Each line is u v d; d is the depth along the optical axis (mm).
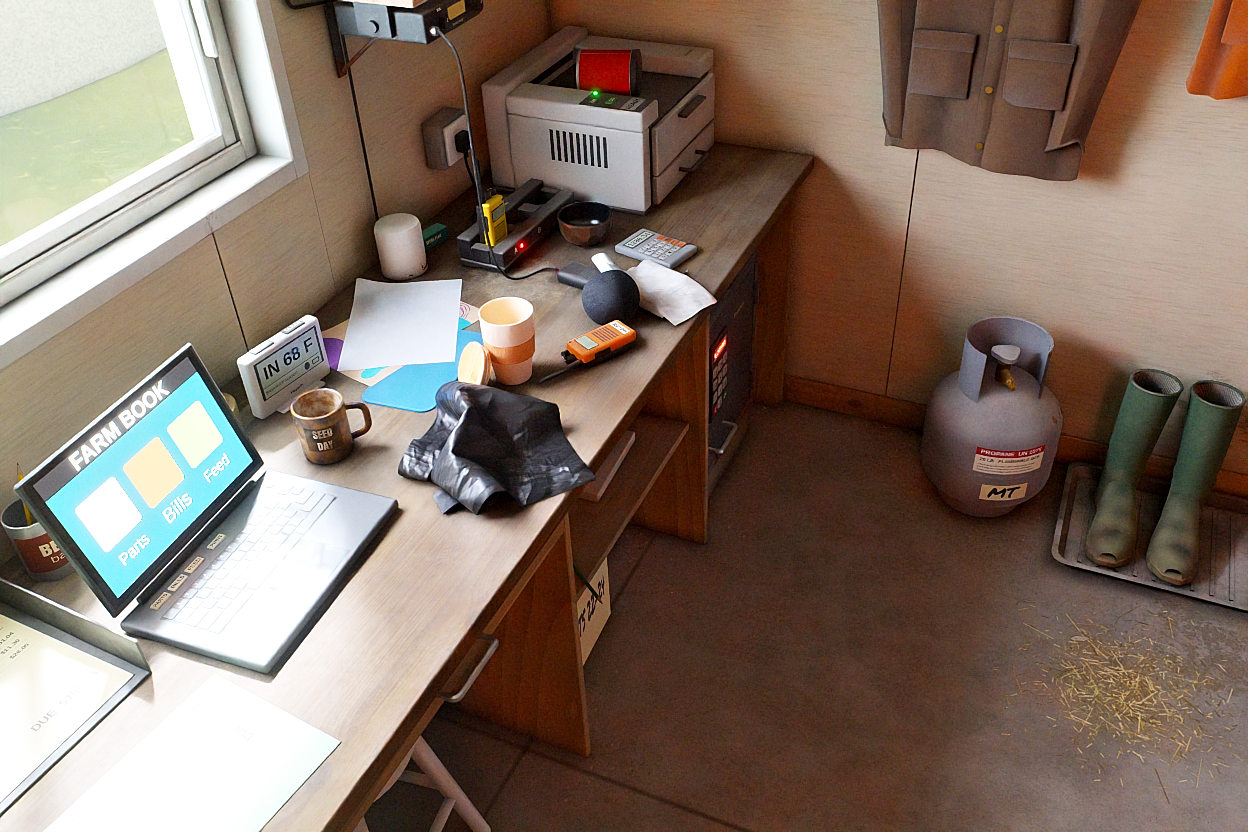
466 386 1732
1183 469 2482
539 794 2094
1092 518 2635
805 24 2441
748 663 2328
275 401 1838
